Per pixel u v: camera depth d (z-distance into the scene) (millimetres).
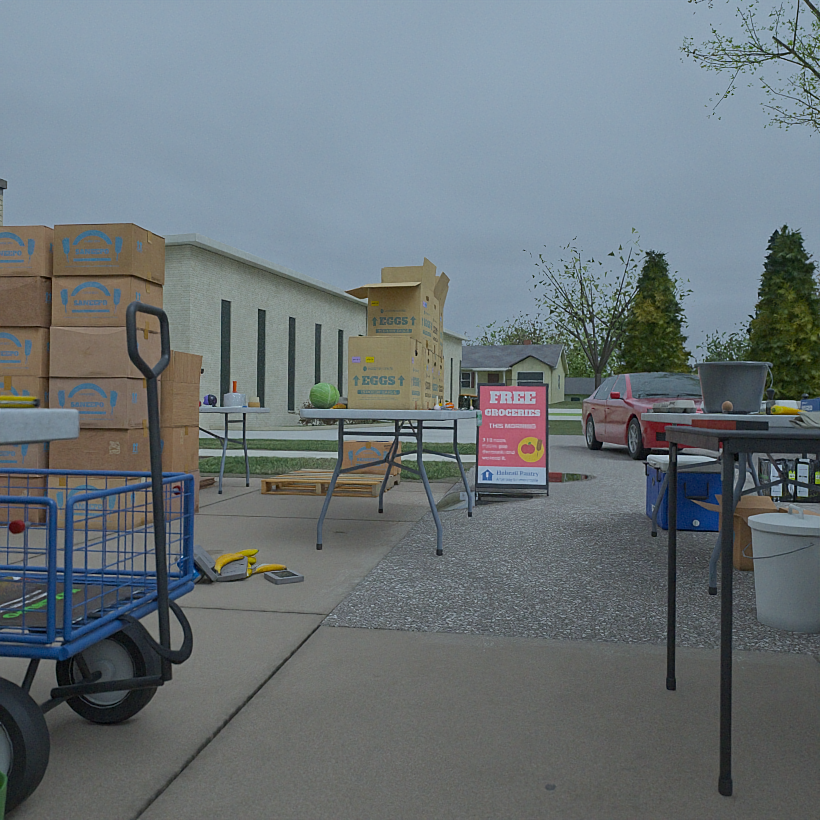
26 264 4625
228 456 10760
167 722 1797
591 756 1648
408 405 3866
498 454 6749
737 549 3640
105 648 1785
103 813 1398
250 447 13420
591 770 1584
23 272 4628
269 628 2563
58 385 4588
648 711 1899
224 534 4431
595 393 14877
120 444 4542
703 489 4749
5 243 4644
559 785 1519
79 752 1641
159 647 1494
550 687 2052
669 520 2050
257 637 2462
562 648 2388
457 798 1463
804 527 2575
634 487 7461
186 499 1818
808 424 1848
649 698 1985
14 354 4641
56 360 4576
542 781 1534
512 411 6842
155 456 1550
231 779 1527
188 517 1801
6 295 4626
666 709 1914
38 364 4619
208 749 1659
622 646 2418
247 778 1532
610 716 1864
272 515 5229
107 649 1785
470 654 2317
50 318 4699
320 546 3984
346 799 1454
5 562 3589
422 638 2472
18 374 4638
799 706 1950
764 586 2687
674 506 2044
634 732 1774
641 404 11678
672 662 2044
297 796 1463
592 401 14515
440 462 10232
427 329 4640
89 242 4552
